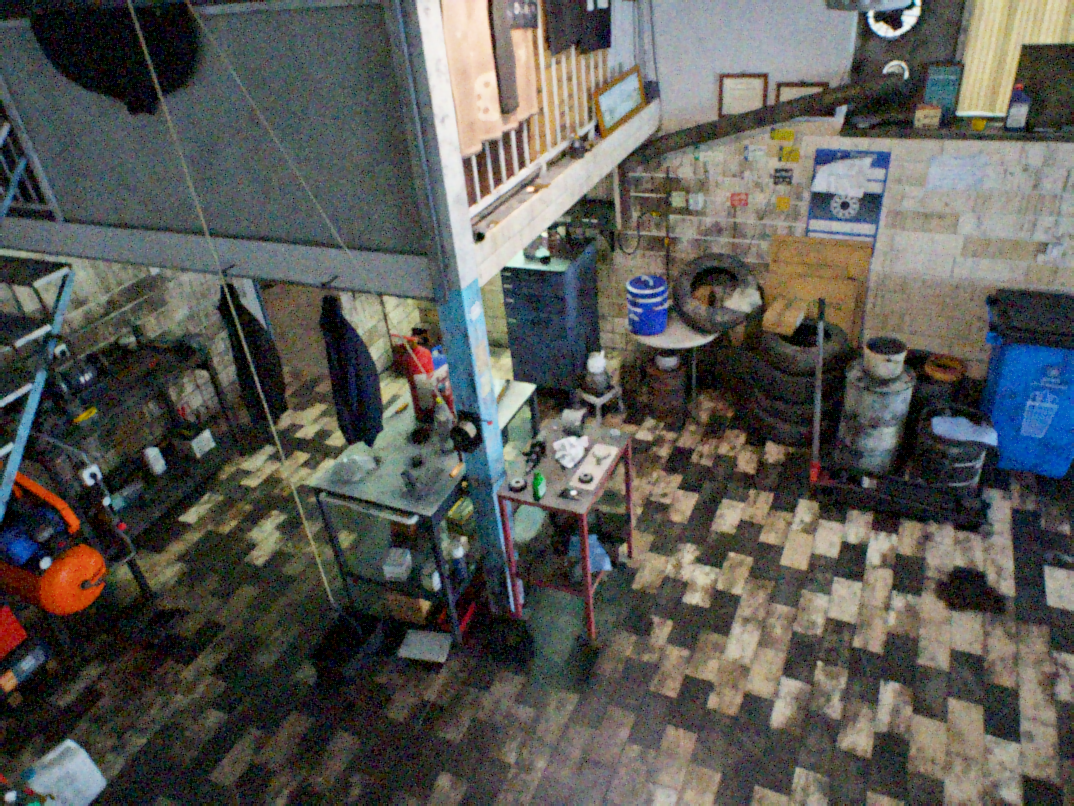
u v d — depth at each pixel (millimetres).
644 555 4543
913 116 4700
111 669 4222
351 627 4259
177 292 5815
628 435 3925
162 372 5091
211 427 6172
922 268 4945
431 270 3169
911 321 5157
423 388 4123
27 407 4110
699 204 5272
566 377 5819
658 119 5082
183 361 5191
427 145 2858
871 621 3993
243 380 3891
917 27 4452
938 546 4372
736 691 3733
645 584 4356
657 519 4785
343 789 3513
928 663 3753
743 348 5798
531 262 5483
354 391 3588
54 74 3512
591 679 3871
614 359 5841
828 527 4583
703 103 4989
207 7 2950
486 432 3570
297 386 6576
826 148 4803
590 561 3944
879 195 4818
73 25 3277
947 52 4456
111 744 3826
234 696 3996
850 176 4828
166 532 5145
